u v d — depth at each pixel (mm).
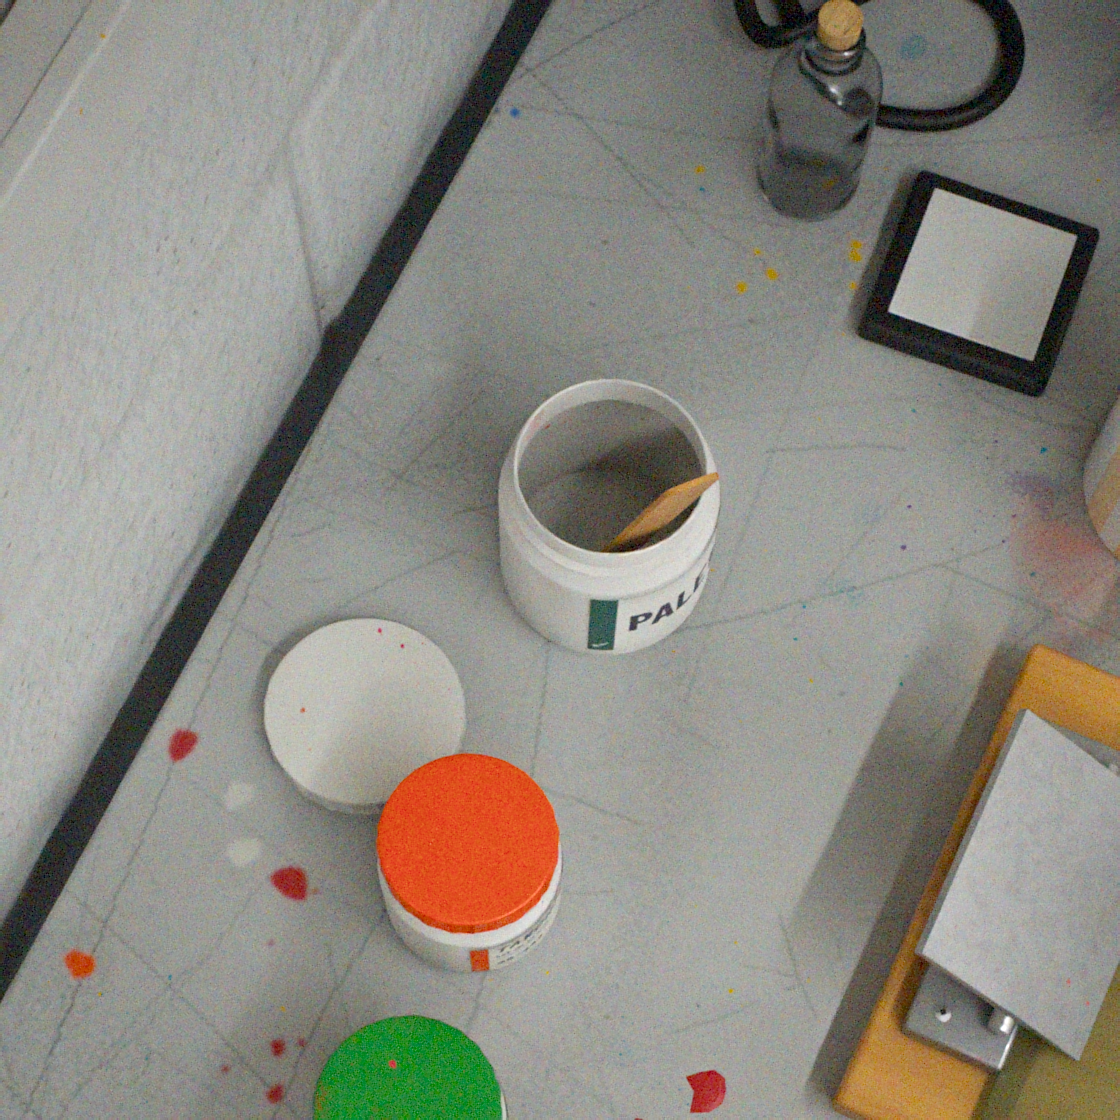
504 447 827
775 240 853
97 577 750
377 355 836
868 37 879
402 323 840
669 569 747
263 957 771
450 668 789
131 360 695
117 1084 758
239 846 782
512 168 859
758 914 780
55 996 766
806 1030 769
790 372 838
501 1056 764
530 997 770
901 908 782
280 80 713
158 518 781
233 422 813
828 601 813
